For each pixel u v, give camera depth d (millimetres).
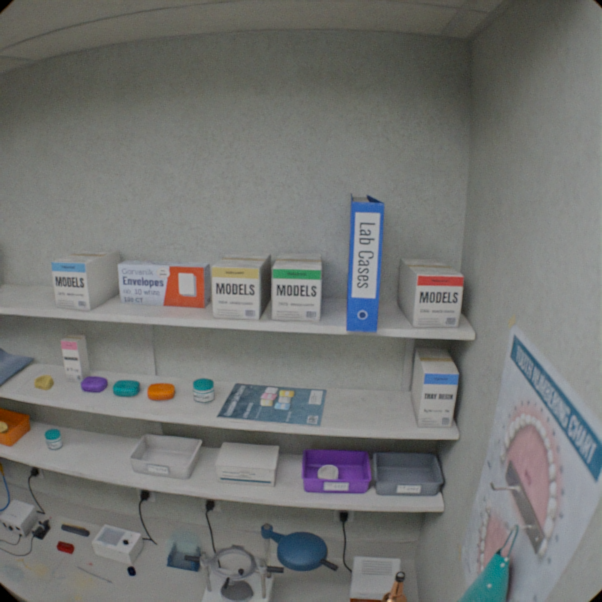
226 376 1502
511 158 902
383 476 1429
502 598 676
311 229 1351
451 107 1221
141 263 1278
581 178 596
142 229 1394
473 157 1204
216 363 1492
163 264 1269
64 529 1664
